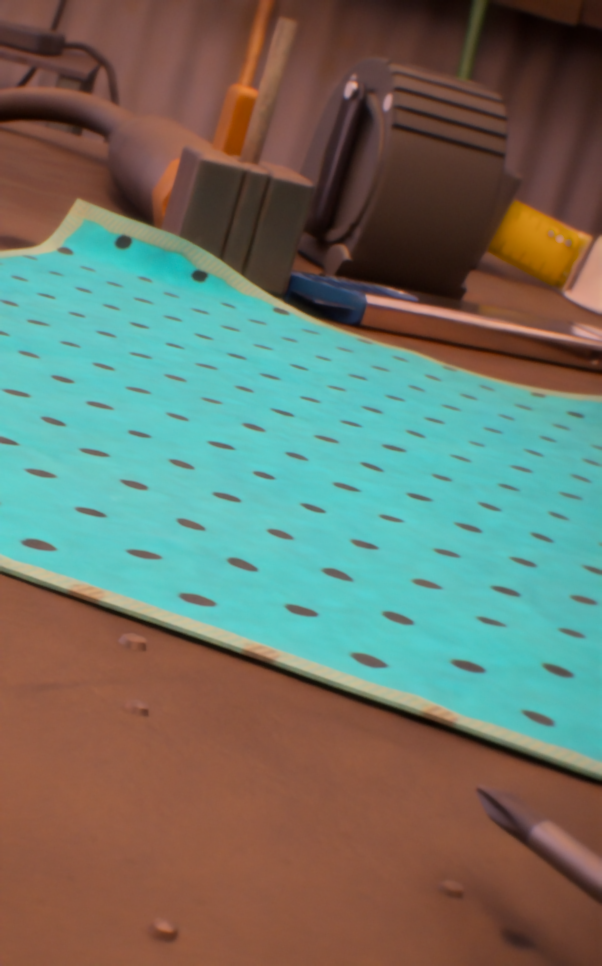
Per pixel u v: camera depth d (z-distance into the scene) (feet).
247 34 10.858
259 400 1.373
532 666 0.922
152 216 2.021
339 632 0.900
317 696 0.824
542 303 2.558
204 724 0.758
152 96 10.962
